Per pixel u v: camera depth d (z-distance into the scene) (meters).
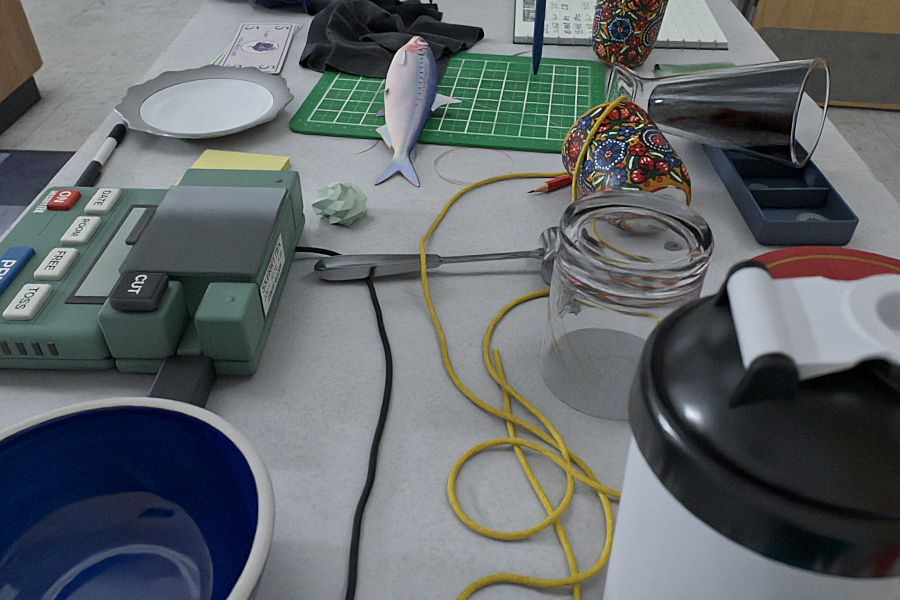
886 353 0.196
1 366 0.444
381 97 0.757
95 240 0.501
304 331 0.483
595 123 0.557
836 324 0.208
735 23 0.942
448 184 0.630
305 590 0.344
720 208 0.603
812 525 0.192
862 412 0.198
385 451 0.407
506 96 0.761
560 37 0.878
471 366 0.459
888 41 2.425
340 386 0.445
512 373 0.454
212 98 0.744
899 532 0.190
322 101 0.748
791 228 0.551
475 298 0.511
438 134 0.694
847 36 2.436
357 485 0.389
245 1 0.995
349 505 0.379
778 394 0.201
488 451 0.407
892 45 2.430
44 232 0.508
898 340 0.199
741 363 0.212
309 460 0.402
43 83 2.694
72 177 0.633
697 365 0.221
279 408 0.431
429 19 0.909
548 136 0.692
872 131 2.452
